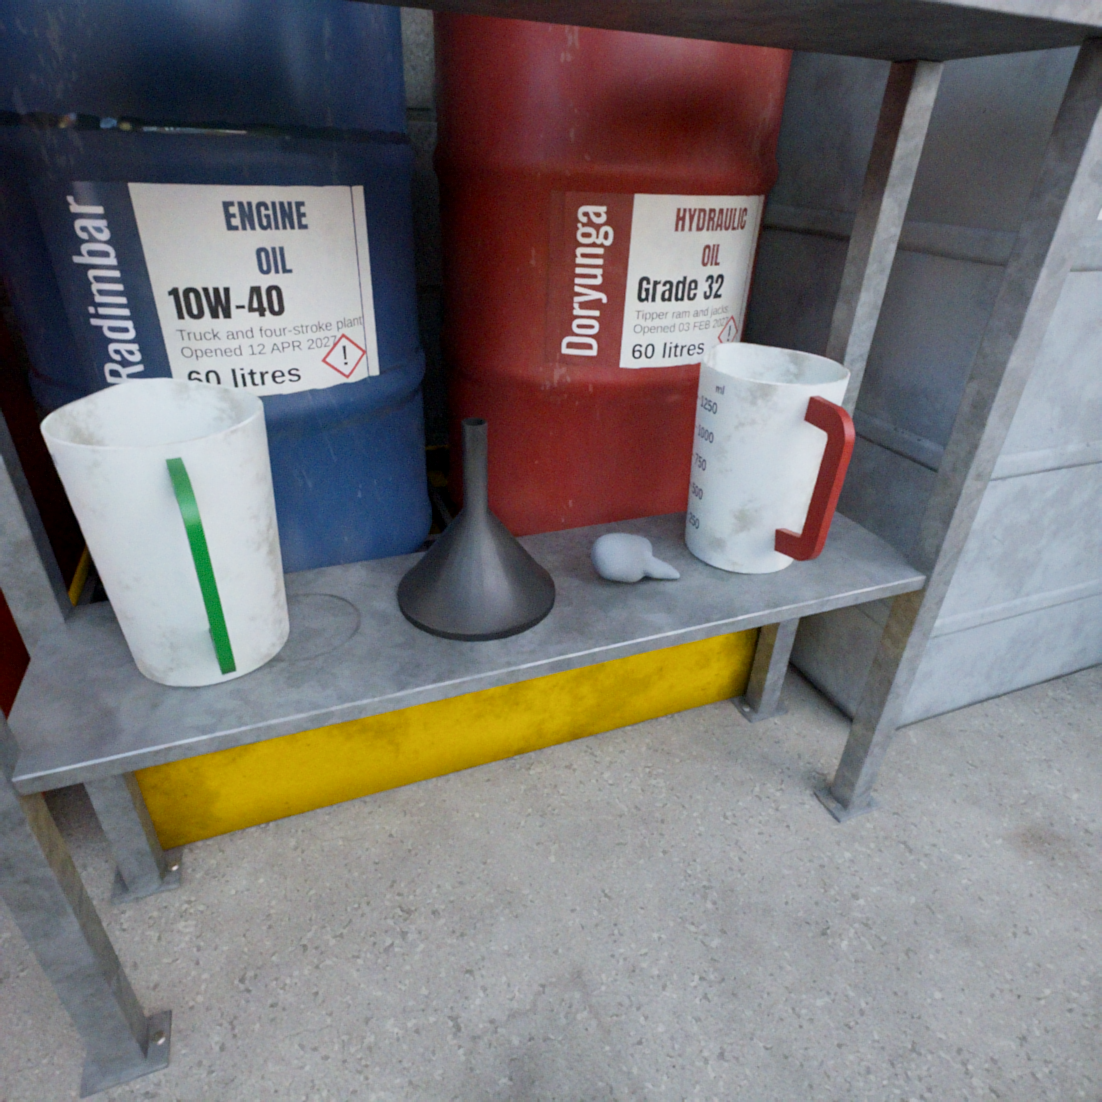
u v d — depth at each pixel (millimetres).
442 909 669
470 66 623
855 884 709
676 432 756
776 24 451
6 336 806
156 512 397
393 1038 571
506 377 724
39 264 525
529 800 785
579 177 612
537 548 650
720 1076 556
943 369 696
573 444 740
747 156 650
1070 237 494
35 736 425
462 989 606
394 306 648
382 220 604
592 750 855
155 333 537
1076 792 825
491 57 604
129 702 454
